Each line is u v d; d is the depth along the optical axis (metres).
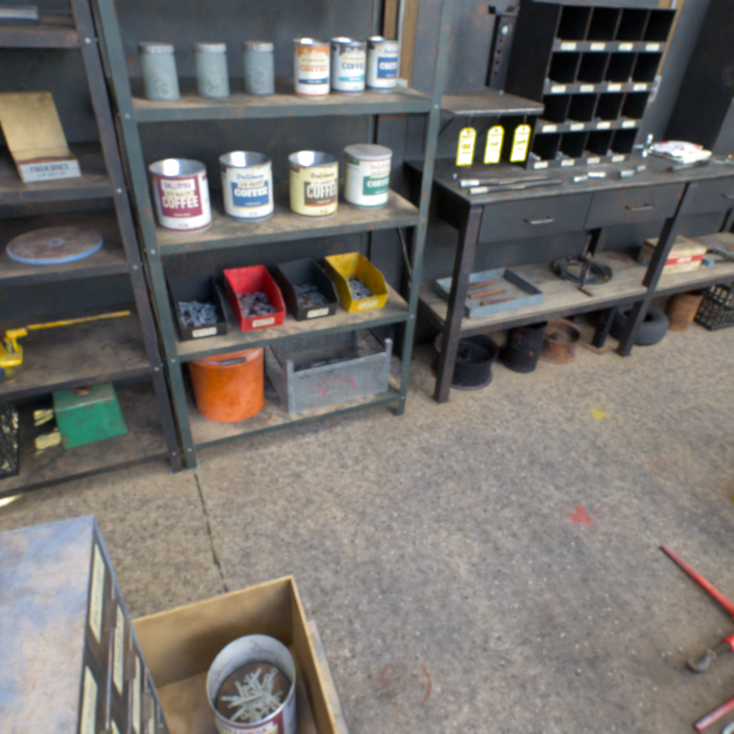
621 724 1.474
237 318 1.991
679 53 2.545
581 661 1.603
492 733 1.439
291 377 2.120
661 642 1.664
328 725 0.624
